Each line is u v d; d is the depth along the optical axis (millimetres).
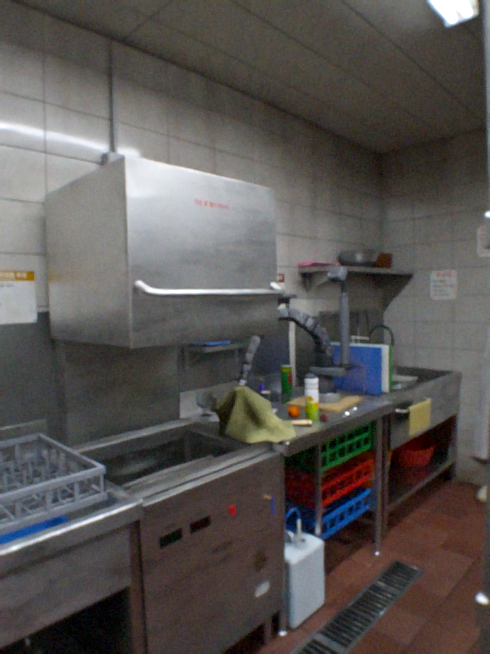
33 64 1691
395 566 2322
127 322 1287
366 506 2396
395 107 2729
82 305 1483
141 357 1985
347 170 3295
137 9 1724
